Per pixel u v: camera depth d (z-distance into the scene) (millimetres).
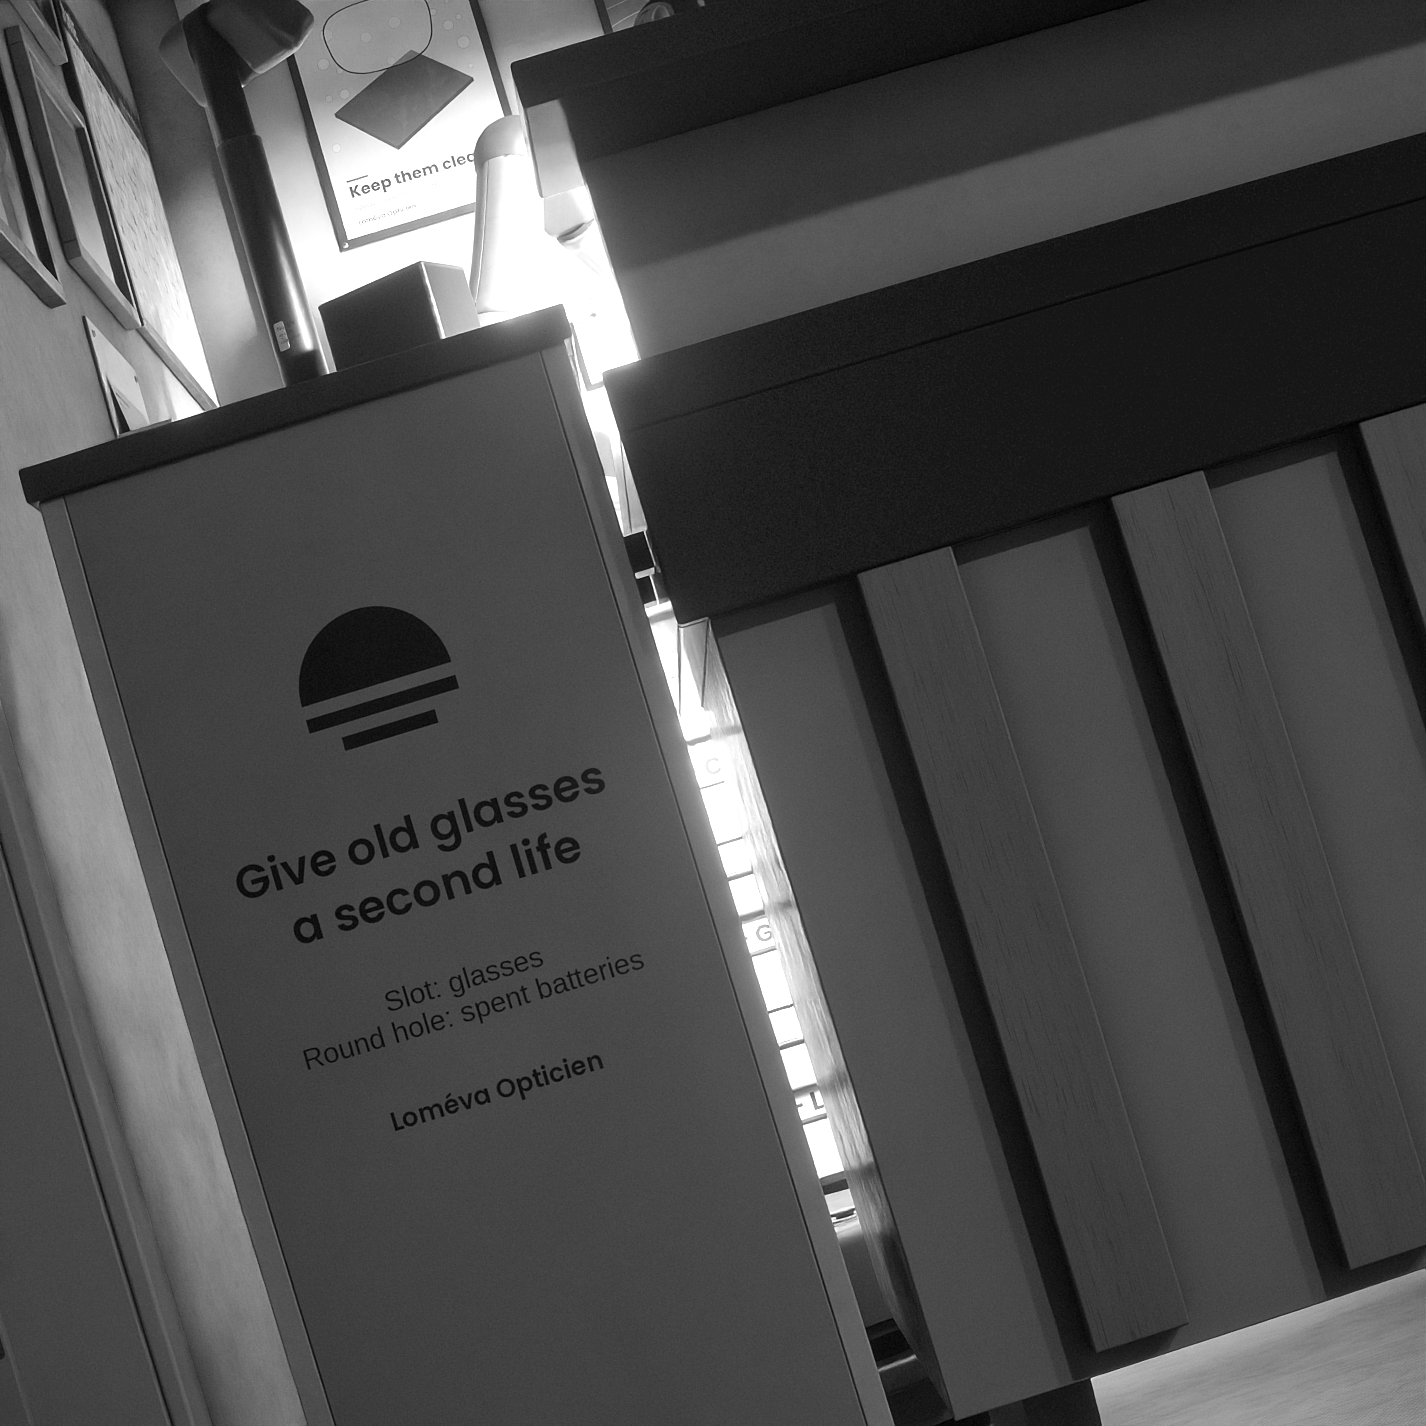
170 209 4064
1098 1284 1786
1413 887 1828
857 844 1826
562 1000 1814
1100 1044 1798
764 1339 1798
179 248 4060
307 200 4045
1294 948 1804
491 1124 1807
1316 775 1833
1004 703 1834
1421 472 1829
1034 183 1946
